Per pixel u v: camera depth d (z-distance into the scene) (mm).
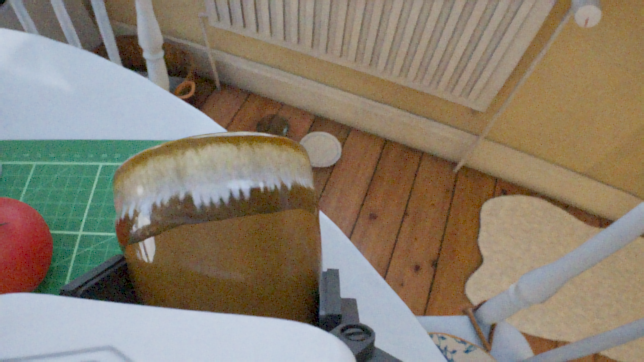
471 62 777
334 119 1202
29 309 75
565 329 905
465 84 833
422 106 1031
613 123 819
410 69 857
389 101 1064
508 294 417
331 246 212
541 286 367
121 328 72
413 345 188
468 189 1113
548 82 807
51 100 253
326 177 1101
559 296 950
